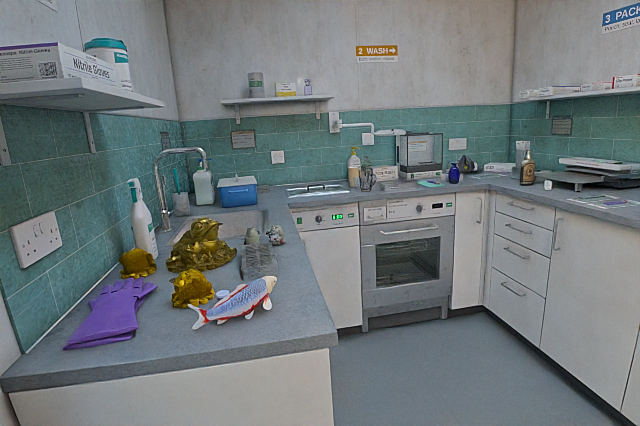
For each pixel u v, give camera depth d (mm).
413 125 2507
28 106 723
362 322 2167
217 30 2143
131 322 708
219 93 2230
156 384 622
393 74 2404
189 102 2209
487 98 2570
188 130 2240
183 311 778
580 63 1995
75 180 895
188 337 676
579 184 1671
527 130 2478
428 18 2359
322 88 2340
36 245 698
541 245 1706
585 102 1989
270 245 1089
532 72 2374
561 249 1584
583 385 1592
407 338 2126
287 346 656
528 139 2478
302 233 1921
